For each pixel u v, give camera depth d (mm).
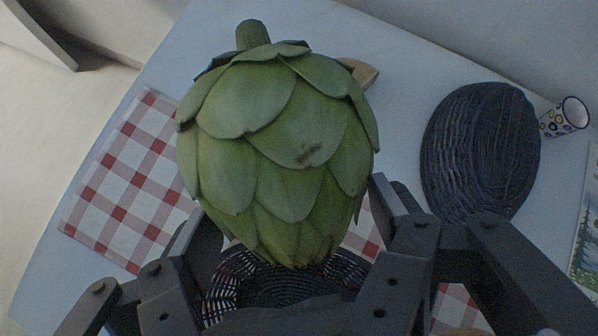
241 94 98
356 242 371
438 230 87
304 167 100
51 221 354
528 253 71
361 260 305
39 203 1049
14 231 1015
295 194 102
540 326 57
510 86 376
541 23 362
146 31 865
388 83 431
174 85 409
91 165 371
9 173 1066
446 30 449
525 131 360
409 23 469
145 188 370
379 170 398
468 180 343
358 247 369
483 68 450
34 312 325
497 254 73
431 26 455
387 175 397
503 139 355
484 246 77
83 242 349
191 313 73
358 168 113
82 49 1218
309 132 99
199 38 430
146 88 402
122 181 370
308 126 99
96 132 1132
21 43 1083
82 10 895
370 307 62
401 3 441
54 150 1103
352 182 112
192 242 111
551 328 53
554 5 330
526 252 72
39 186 1064
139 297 92
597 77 383
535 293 61
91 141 1122
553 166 418
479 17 402
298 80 104
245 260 330
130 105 395
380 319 59
